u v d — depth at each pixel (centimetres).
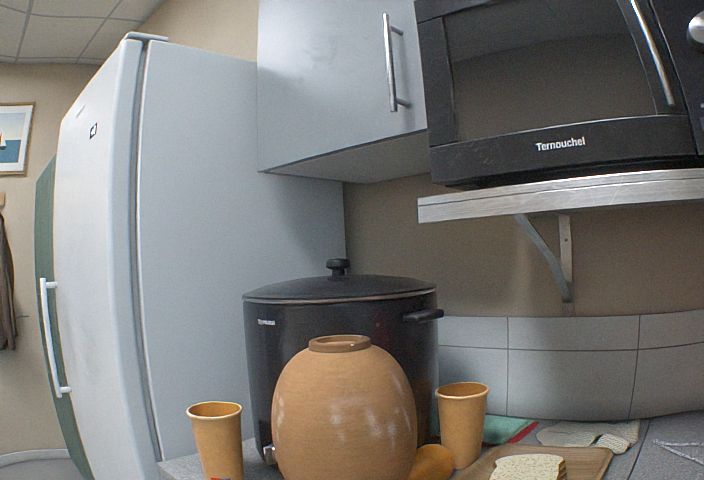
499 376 96.5
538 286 91.7
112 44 248.7
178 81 87.1
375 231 119.7
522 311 94.1
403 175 110.9
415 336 72.7
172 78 86.0
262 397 73.6
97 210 80.1
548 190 51.1
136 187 81.2
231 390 93.4
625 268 78.9
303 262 110.8
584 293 84.9
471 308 102.2
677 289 70.2
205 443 65.3
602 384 80.5
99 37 232.0
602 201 46.6
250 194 100.3
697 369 63.3
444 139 59.7
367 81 77.5
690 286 67.7
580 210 78.7
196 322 88.7
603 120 45.5
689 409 63.1
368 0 76.9
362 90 78.3
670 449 51.2
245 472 73.8
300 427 48.9
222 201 94.9
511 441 78.5
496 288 98.1
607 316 80.8
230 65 97.0
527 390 92.0
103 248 77.4
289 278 107.3
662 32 36.8
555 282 89.2
